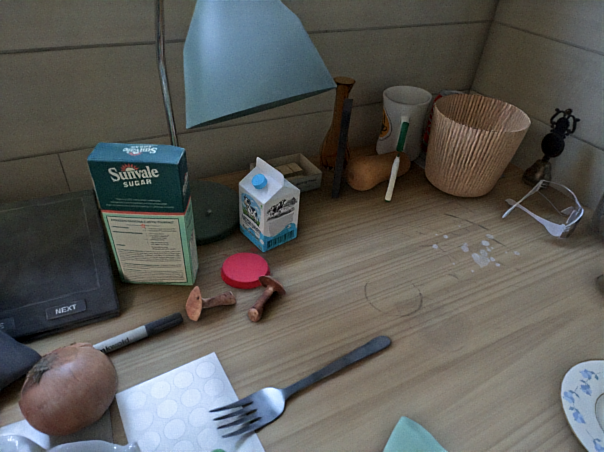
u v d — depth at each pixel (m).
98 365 0.362
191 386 0.417
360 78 0.783
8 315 0.444
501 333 0.497
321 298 0.522
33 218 0.498
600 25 0.690
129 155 0.419
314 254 0.586
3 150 0.570
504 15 0.831
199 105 0.348
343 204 0.687
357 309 0.511
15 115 0.553
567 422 0.414
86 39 0.542
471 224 0.667
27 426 0.376
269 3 0.346
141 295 0.506
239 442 0.377
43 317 0.452
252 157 0.770
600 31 0.692
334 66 0.741
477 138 0.636
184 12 0.578
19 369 0.398
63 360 0.353
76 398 0.340
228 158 0.747
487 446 0.390
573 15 0.722
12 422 0.379
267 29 0.334
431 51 0.826
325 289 0.534
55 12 0.511
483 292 0.549
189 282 0.519
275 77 0.330
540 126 0.822
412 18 0.761
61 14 0.514
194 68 0.348
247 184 0.557
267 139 0.763
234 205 0.635
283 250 0.588
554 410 0.423
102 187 0.431
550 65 0.777
